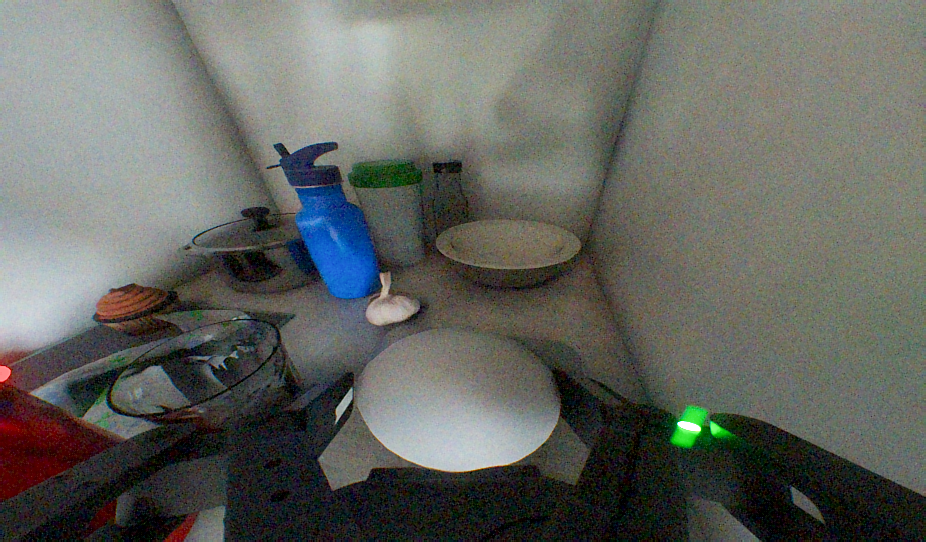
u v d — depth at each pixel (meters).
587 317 0.301
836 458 0.052
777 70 0.129
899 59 0.086
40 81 0.272
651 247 0.232
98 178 0.316
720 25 0.174
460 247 0.385
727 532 0.128
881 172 0.087
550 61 0.324
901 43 0.085
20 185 0.268
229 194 0.458
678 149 0.207
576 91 0.337
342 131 0.427
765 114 0.133
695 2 0.206
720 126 0.163
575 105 0.346
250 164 0.487
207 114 0.415
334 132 0.430
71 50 0.288
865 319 0.087
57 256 0.294
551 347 0.240
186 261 0.409
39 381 0.247
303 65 0.379
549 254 0.366
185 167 0.395
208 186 0.427
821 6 0.112
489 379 0.090
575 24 0.300
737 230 0.142
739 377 0.131
